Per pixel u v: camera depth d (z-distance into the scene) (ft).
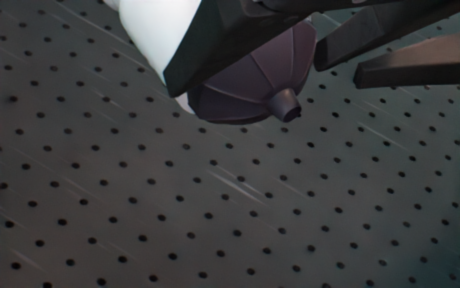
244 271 2.683
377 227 2.945
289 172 3.002
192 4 1.413
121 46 3.188
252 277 2.676
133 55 3.174
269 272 2.705
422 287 2.828
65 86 2.986
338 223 2.911
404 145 3.246
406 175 3.145
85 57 3.102
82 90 2.995
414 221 3.008
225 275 2.655
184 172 2.877
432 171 3.195
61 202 2.669
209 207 2.809
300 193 2.953
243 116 1.442
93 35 3.186
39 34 3.116
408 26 1.414
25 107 2.877
